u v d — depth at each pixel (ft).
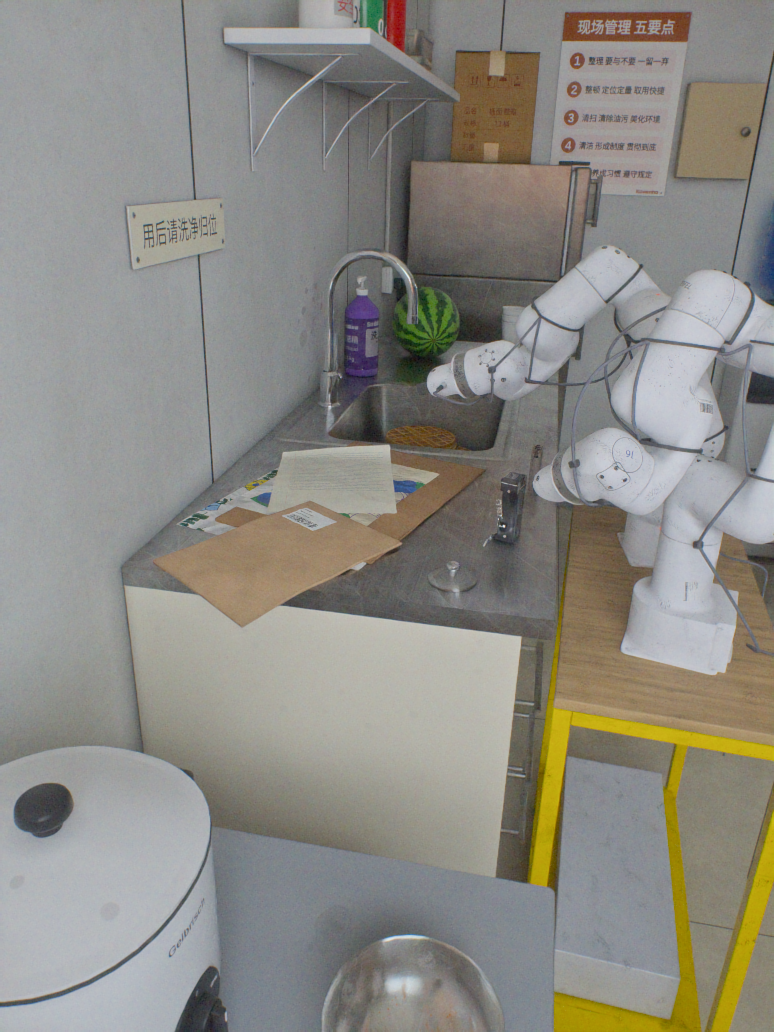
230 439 4.838
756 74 9.497
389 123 8.185
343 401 6.245
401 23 5.750
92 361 3.261
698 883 5.750
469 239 8.989
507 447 5.321
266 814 4.083
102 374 3.346
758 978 5.085
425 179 8.837
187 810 2.184
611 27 9.585
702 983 5.043
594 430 11.519
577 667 3.572
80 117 3.010
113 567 3.602
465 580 3.577
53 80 2.830
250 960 2.482
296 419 5.760
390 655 3.558
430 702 3.614
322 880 2.765
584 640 3.778
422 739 3.703
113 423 3.474
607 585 4.283
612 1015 4.334
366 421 6.681
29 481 2.931
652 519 4.486
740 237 10.196
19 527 2.901
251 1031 2.280
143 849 2.020
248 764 3.975
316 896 2.704
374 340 6.906
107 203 3.250
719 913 5.523
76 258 3.077
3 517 2.806
